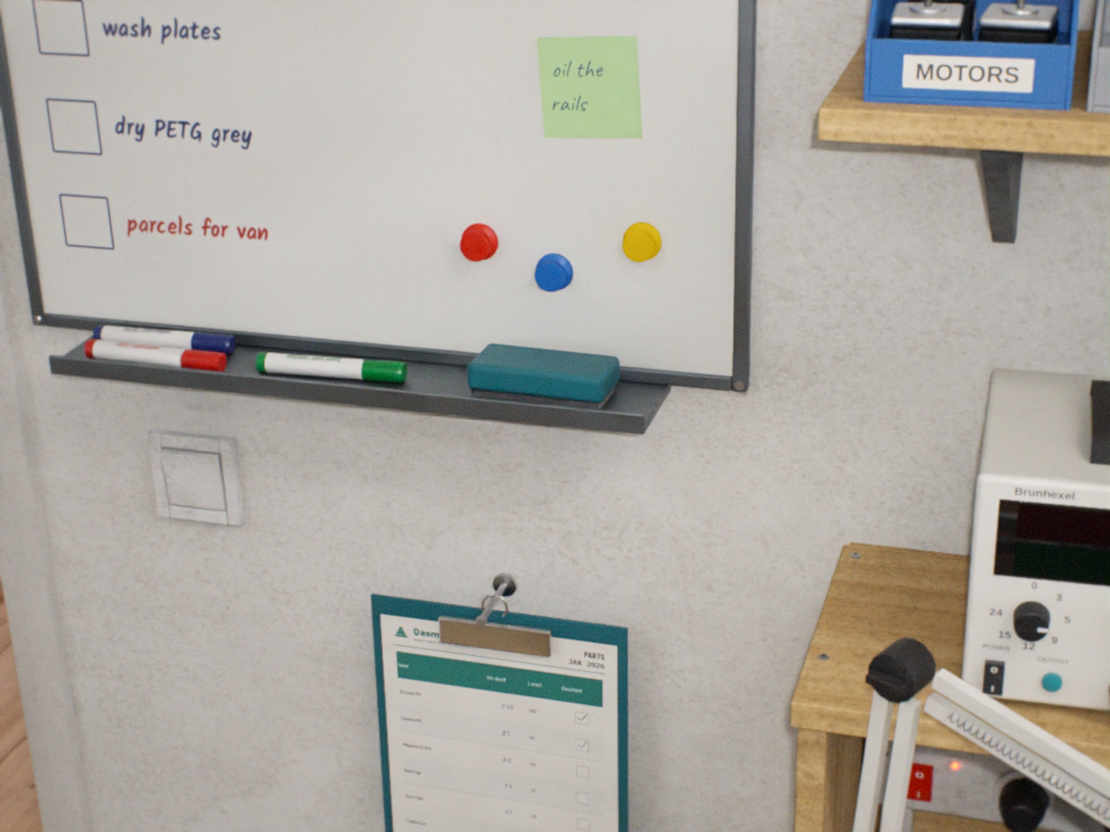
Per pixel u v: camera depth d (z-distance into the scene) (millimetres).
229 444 1585
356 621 1633
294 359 1469
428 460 1544
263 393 1459
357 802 1716
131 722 1758
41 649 1736
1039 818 1416
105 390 1613
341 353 1513
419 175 1432
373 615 1592
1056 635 1168
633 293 1419
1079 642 1166
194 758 1753
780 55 1322
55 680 1746
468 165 1417
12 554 1700
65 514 1681
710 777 1589
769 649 1521
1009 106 1070
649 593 1533
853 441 1425
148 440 1608
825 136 1087
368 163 1441
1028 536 1145
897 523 1442
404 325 1489
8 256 1586
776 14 1311
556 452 1506
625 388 1436
